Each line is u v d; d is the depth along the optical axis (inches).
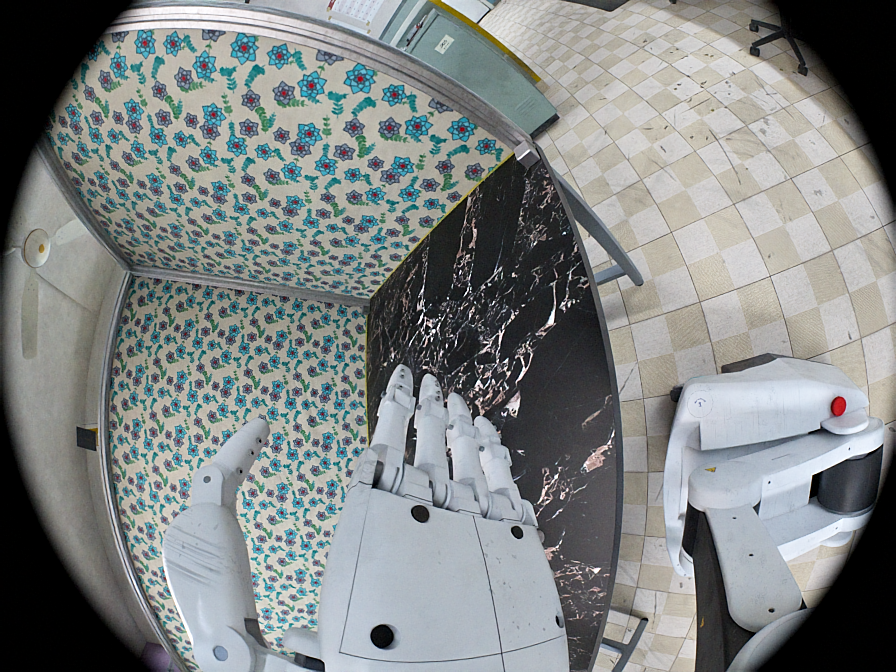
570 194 14.92
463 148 13.12
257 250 19.80
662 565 17.84
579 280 9.66
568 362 9.74
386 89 8.68
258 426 2.84
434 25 22.45
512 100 39.20
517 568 2.00
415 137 12.03
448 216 19.36
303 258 22.95
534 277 11.73
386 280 30.11
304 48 5.29
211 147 8.14
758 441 8.67
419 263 22.69
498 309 13.61
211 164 9.26
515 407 11.78
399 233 21.45
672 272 26.98
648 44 20.17
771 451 6.94
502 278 13.59
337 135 10.88
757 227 15.10
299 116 8.90
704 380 15.33
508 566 1.99
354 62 6.81
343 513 2.05
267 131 9.02
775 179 10.82
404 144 12.44
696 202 22.73
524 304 12.12
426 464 3.32
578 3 30.00
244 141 8.96
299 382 27.18
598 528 6.90
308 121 9.40
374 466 2.62
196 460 15.94
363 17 24.50
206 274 20.96
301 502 22.34
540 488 9.67
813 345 8.58
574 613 5.84
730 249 19.14
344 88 8.09
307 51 5.49
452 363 16.60
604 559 6.14
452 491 2.99
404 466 2.95
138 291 14.54
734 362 17.40
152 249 13.38
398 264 26.83
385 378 26.68
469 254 16.39
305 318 29.74
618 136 32.53
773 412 8.09
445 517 2.37
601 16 26.16
